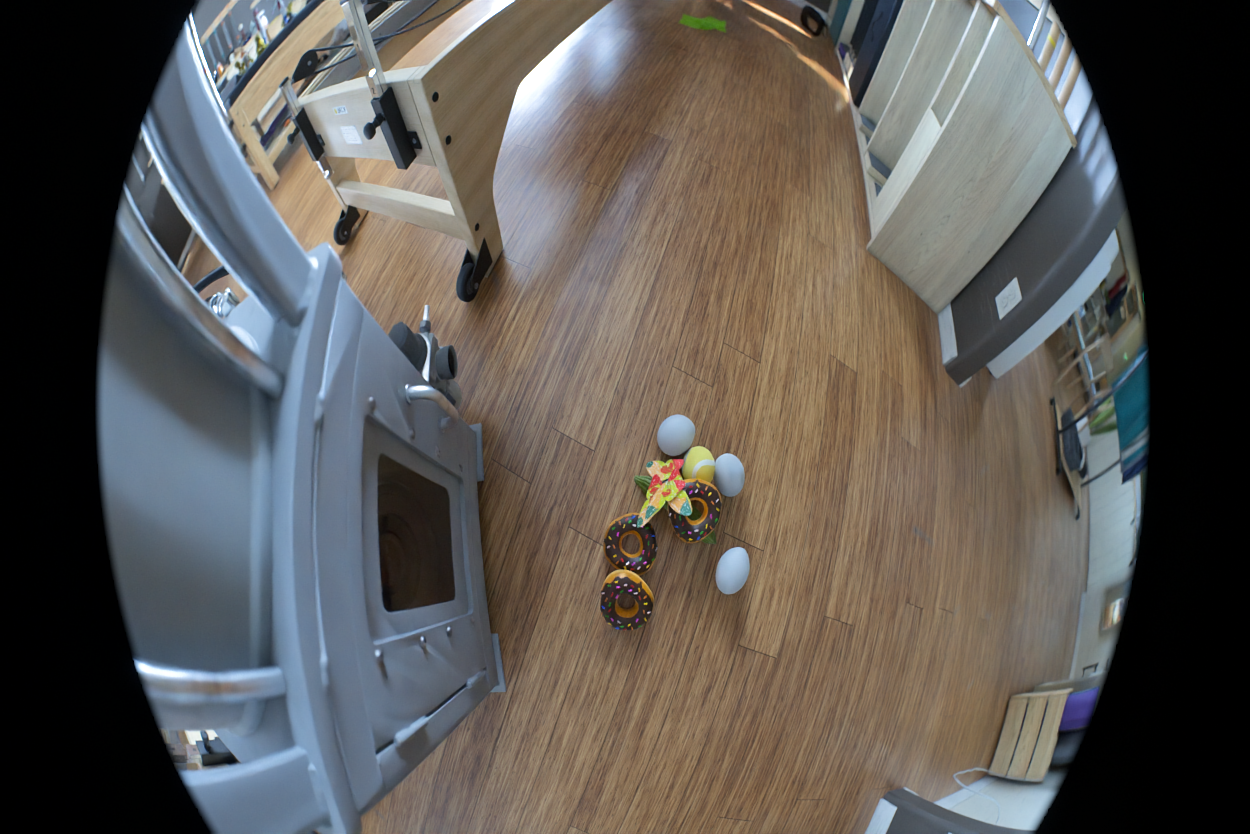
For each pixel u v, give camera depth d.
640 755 0.520
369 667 0.209
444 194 0.876
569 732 0.528
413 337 0.461
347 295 0.256
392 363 0.349
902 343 0.814
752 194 0.921
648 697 0.556
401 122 0.432
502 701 0.536
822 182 0.983
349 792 0.119
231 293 0.201
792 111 1.115
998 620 0.546
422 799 0.436
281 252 0.166
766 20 1.501
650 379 0.734
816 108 1.160
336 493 0.220
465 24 1.324
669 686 0.564
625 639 0.588
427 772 0.462
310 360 0.199
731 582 0.570
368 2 0.240
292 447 0.172
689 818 0.473
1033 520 0.648
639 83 1.074
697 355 0.756
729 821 0.467
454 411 0.454
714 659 0.580
